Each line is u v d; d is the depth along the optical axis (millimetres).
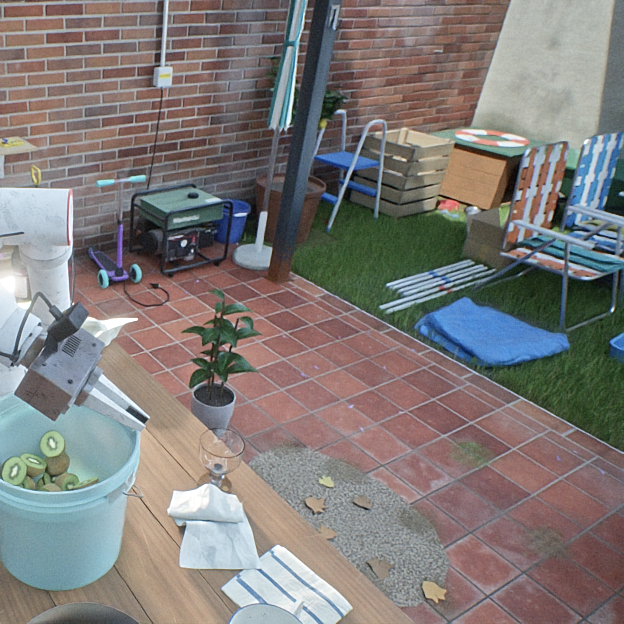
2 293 873
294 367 3108
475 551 2126
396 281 3887
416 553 2121
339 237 4501
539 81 4998
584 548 2130
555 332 3366
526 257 3425
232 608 1115
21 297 2100
